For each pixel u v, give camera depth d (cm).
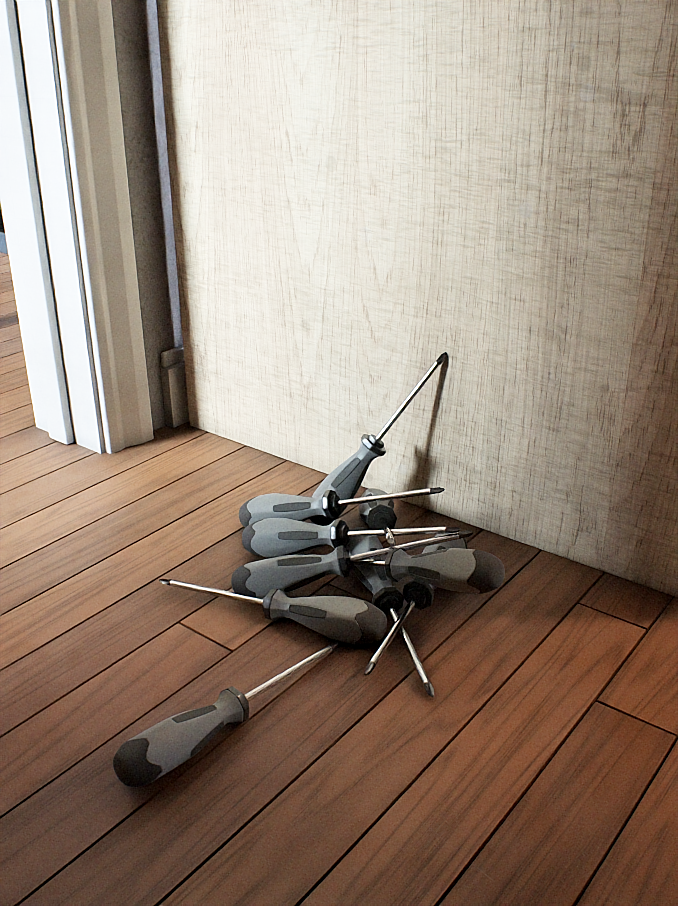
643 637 69.2
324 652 66.2
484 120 69.0
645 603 72.7
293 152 81.6
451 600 73.4
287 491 90.5
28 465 96.0
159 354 101.5
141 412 99.4
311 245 84.2
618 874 49.4
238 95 83.2
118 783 55.8
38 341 96.5
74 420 99.5
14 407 110.5
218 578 76.5
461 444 81.5
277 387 93.7
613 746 58.4
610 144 63.7
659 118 61.0
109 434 97.6
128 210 90.5
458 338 77.7
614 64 61.5
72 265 89.8
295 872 49.8
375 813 53.6
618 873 49.5
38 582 76.0
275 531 76.7
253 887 49.0
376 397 85.8
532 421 76.0
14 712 61.6
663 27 58.7
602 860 50.6
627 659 66.4
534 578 76.2
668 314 65.5
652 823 52.6
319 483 92.0
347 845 51.5
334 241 82.3
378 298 81.5
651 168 62.5
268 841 51.8
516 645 68.1
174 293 100.8
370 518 76.8
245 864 50.3
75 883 49.1
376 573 72.6
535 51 64.6
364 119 75.7
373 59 73.1
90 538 82.5
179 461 96.7
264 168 84.4
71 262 89.7
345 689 63.8
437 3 67.9
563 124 65.3
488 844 51.5
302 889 48.8
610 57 61.5
